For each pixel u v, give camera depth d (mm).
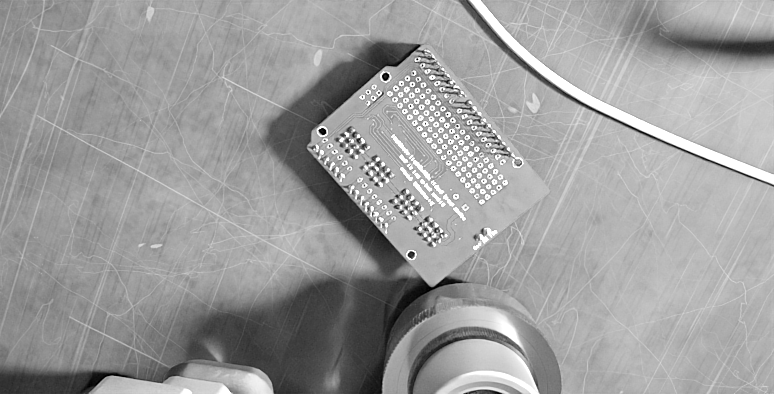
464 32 245
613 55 248
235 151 253
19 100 247
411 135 242
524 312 251
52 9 241
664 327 271
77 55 244
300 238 260
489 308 235
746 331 272
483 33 245
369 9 243
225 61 246
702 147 253
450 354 227
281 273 263
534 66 245
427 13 243
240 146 252
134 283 263
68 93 247
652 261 265
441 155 243
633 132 254
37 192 255
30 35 242
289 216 258
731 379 276
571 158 255
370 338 269
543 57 247
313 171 255
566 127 253
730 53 248
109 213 257
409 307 257
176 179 254
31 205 256
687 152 256
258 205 257
